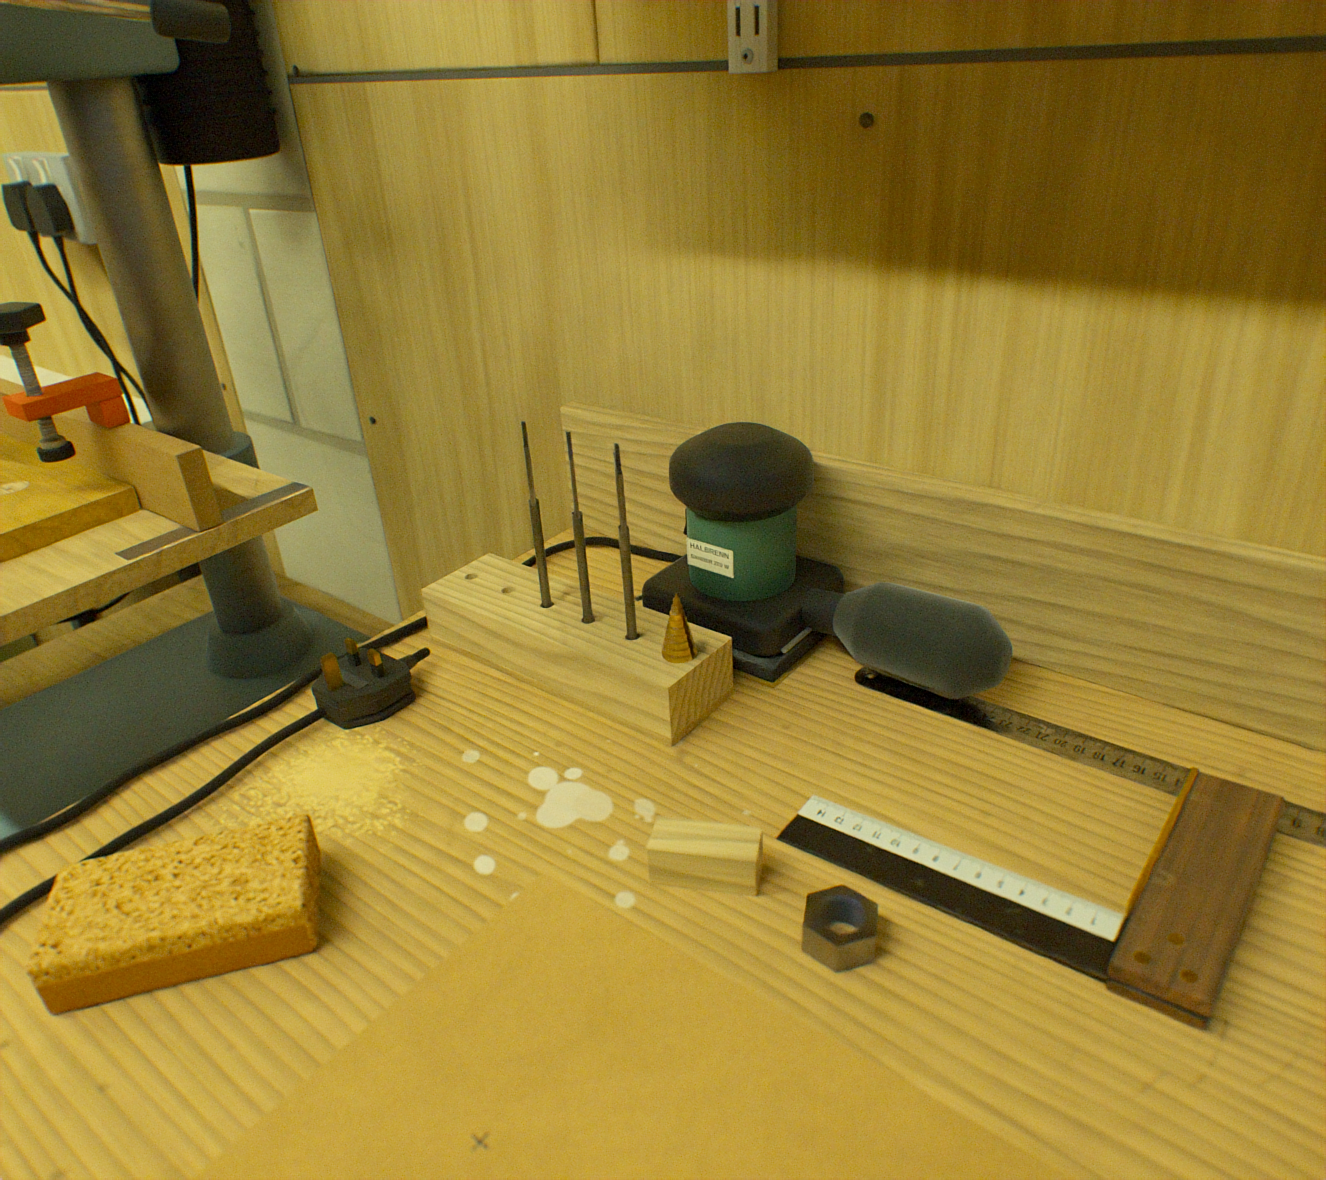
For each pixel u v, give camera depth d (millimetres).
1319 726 512
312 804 526
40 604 595
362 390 943
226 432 871
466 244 776
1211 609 521
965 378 572
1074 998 398
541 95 673
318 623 1023
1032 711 562
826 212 582
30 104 1104
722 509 575
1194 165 461
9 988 432
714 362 676
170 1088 385
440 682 620
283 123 851
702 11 576
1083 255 506
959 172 527
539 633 588
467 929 447
